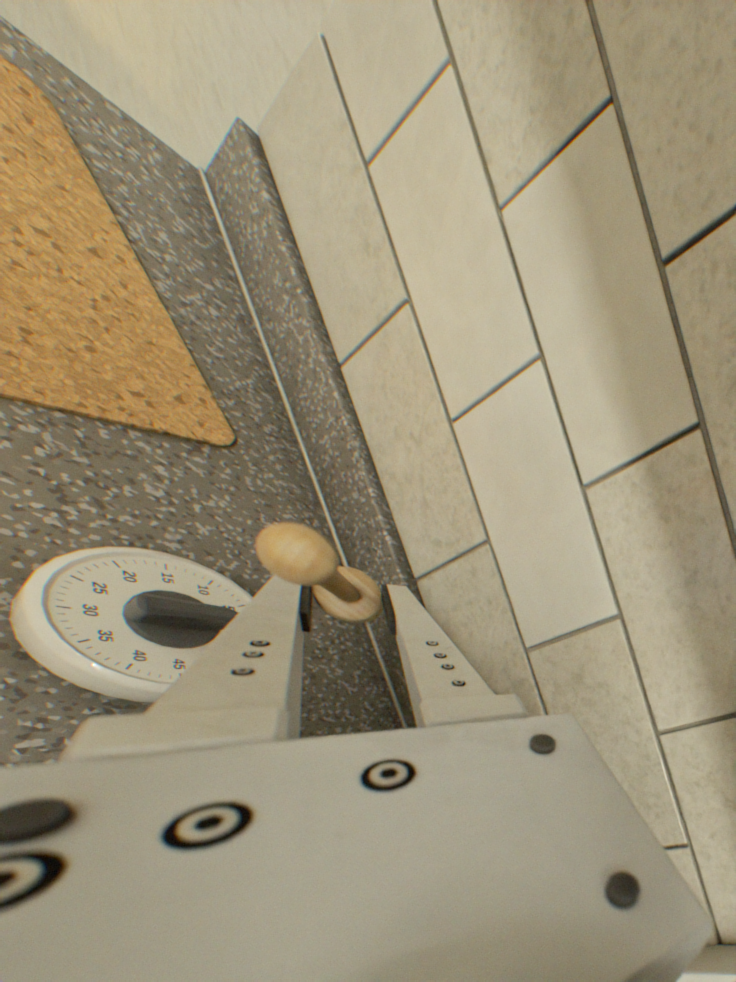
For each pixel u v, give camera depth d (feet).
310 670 0.793
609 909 0.200
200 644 0.589
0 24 0.616
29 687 0.504
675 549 0.668
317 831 0.183
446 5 0.624
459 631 0.866
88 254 0.638
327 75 0.715
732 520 0.629
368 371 0.812
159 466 0.662
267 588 0.399
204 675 0.268
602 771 0.286
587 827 0.239
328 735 0.795
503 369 0.711
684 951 0.199
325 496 0.889
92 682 0.518
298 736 0.308
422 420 0.790
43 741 0.504
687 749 0.733
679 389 0.616
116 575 0.539
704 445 0.622
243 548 0.741
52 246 0.604
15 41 0.626
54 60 0.662
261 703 0.262
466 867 0.193
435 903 0.175
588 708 0.790
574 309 0.647
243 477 0.767
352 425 0.838
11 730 0.486
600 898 0.203
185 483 0.687
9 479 0.526
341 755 0.222
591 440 0.680
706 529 0.644
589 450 0.685
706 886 0.777
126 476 0.625
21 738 0.490
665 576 0.683
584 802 0.255
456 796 0.225
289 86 0.746
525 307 0.679
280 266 0.806
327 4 0.717
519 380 0.704
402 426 0.810
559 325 0.660
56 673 0.510
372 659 0.913
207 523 0.702
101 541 0.586
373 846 0.186
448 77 0.644
